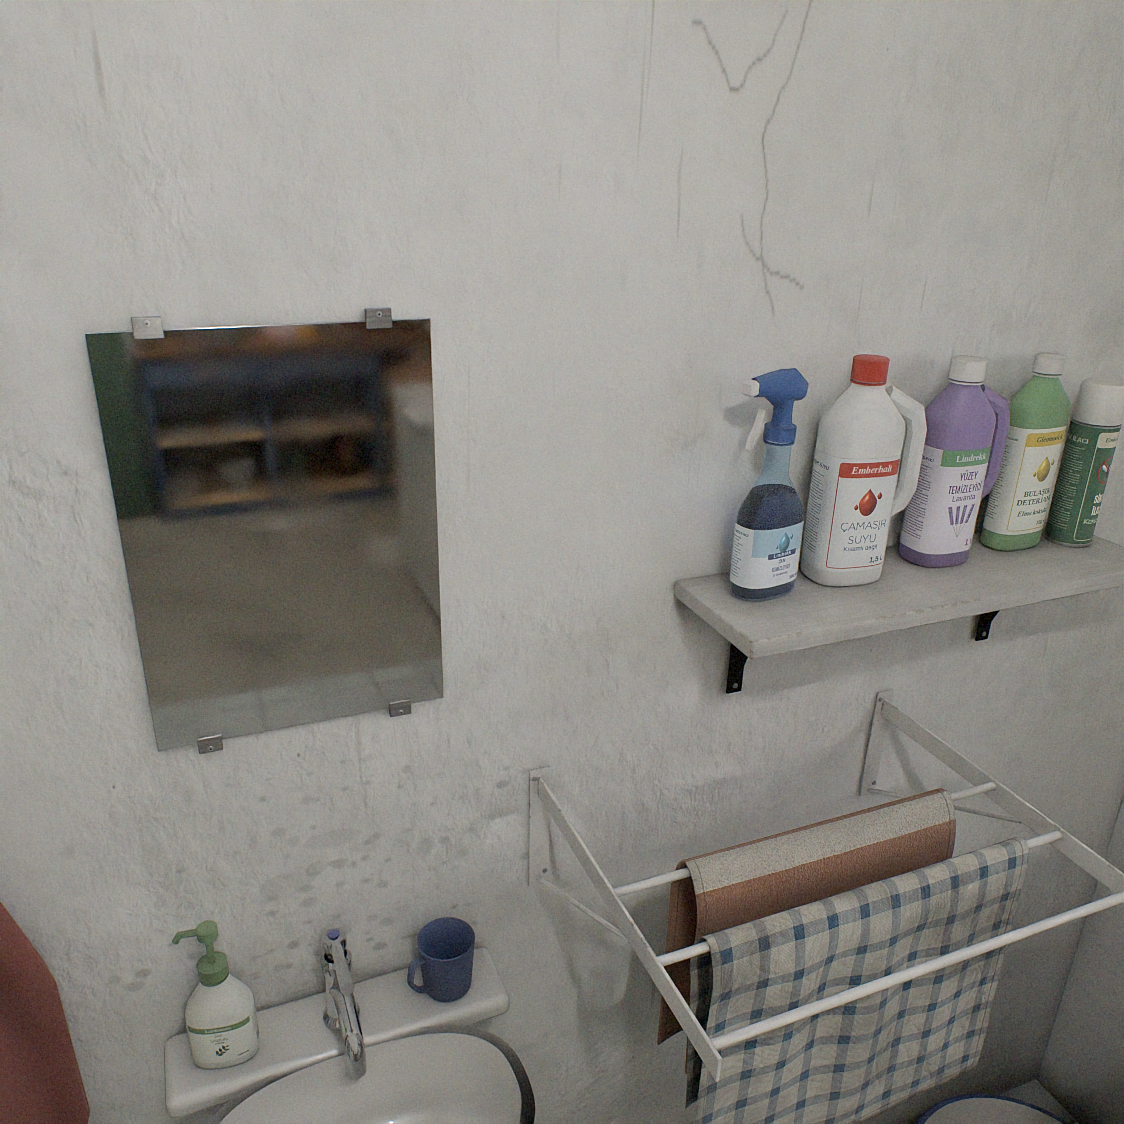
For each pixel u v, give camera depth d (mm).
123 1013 1075
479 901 1215
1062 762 1596
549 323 959
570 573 1081
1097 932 1797
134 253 798
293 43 784
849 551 1102
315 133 815
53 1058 1013
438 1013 1130
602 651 1140
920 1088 1164
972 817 1556
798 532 1071
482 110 859
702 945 928
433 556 996
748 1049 995
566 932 1297
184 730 963
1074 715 1558
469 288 915
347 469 926
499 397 968
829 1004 868
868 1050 1068
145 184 782
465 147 865
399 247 876
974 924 1074
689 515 1113
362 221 856
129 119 761
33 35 719
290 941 1126
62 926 1004
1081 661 1511
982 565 1192
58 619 885
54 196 762
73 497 850
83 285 792
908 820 1118
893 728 1398
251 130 796
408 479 954
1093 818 1699
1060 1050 1921
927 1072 1154
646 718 1207
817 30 951
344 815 1087
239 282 836
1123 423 1343
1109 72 1106
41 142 745
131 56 746
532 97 871
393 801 1106
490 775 1146
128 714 944
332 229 849
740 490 1128
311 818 1072
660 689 1198
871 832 1098
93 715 931
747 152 971
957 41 1016
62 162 755
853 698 1341
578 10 858
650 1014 1430
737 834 1355
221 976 1020
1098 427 1192
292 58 788
